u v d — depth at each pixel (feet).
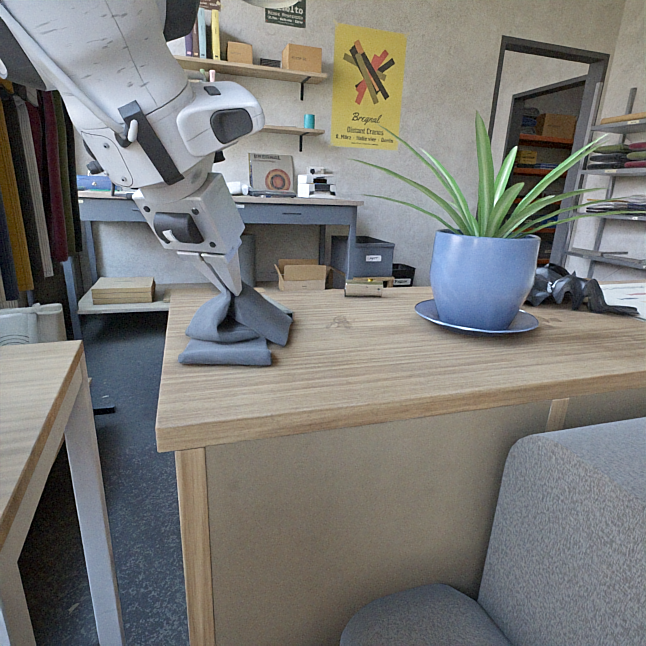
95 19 0.789
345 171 11.388
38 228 3.691
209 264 1.393
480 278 1.623
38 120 3.789
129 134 0.918
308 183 9.504
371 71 10.812
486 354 1.559
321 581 1.324
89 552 2.145
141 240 10.406
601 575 1.007
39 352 1.774
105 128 0.927
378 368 1.395
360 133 11.200
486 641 1.249
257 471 1.131
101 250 10.210
